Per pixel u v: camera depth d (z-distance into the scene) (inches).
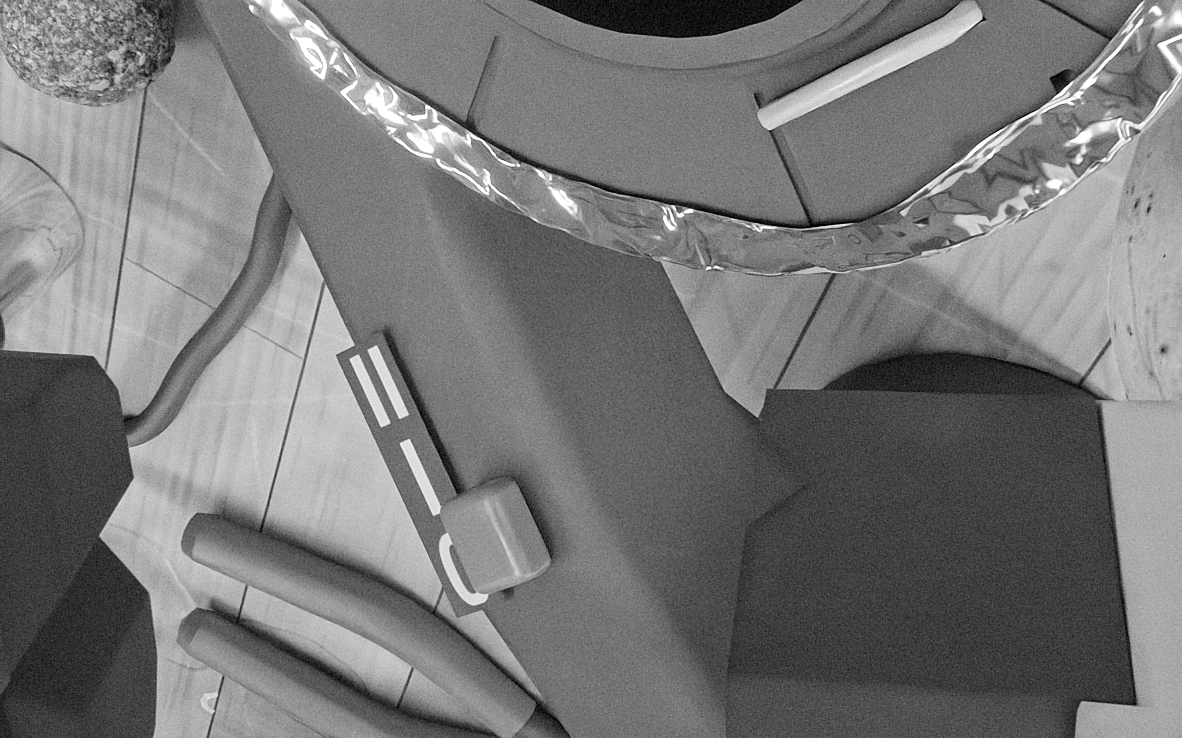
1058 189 8.87
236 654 20.90
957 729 2.03
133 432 19.56
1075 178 8.79
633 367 12.90
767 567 2.20
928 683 2.02
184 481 20.15
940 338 14.95
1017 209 9.02
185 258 18.04
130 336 19.08
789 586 2.16
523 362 12.40
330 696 20.82
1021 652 2.05
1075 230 13.87
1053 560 2.19
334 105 12.56
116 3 15.15
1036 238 14.04
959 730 2.03
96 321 19.16
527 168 10.10
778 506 2.29
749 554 2.22
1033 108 8.68
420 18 9.82
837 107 9.10
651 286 13.20
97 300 18.95
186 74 16.61
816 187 9.43
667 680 12.61
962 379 14.67
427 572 19.38
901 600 2.14
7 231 17.67
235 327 18.00
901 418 2.45
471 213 12.41
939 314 14.81
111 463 2.78
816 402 2.49
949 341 14.93
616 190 9.96
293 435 18.96
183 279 18.23
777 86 9.17
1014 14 8.44
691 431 13.07
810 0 8.70
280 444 19.13
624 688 12.82
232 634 20.98
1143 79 8.36
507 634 13.17
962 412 2.46
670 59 9.20
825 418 2.46
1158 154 10.29
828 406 2.48
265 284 17.48
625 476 12.60
